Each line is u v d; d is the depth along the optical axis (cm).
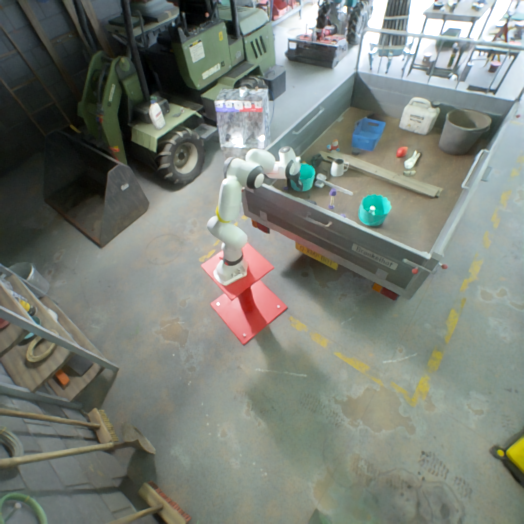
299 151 238.6
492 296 210.6
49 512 103.9
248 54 331.0
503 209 255.4
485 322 200.4
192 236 277.1
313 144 250.6
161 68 327.7
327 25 497.3
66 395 186.9
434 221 188.0
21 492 102.0
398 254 146.3
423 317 207.2
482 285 216.4
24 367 165.4
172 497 163.1
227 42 301.6
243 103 252.2
